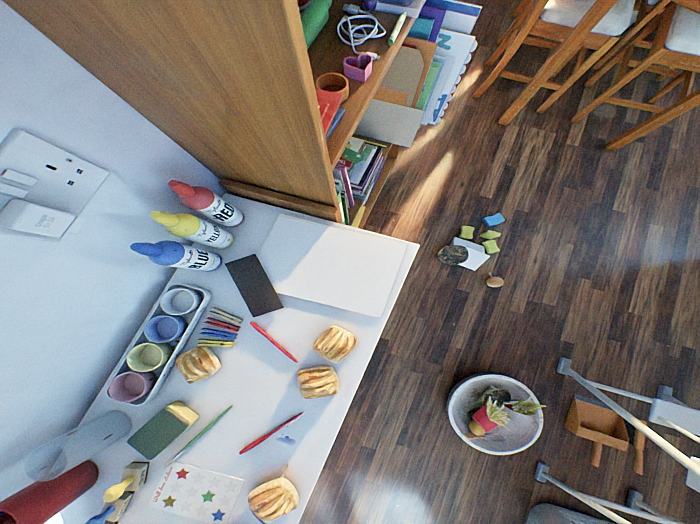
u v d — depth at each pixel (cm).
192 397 43.4
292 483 40.9
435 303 117.7
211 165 43.4
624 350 114.0
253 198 51.1
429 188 129.5
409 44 58.8
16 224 23.7
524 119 138.3
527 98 118.3
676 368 112.6
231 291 47.1
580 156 133.9
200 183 46.7
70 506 40.0
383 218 126.1
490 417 96.3
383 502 101.5
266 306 45.5
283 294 47.0
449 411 97.8
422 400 109.2
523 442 96.9
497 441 99.5
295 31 15.8
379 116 77.9
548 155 133.9
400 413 108.1
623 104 121.9
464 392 106.7
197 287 46.2
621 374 111.9
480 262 117.0
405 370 111.7
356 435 106.3
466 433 97.6
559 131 136.9
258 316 46.2
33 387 34.8
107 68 24.2
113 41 20.4
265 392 43.6
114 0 16.6
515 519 100.6
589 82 140.0
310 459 41.6
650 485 103.3
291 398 43.5
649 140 136.1
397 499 101.7
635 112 139.7
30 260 28.4
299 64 17.6
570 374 105.5
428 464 104.3
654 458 105.3
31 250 28.1
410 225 125.4
